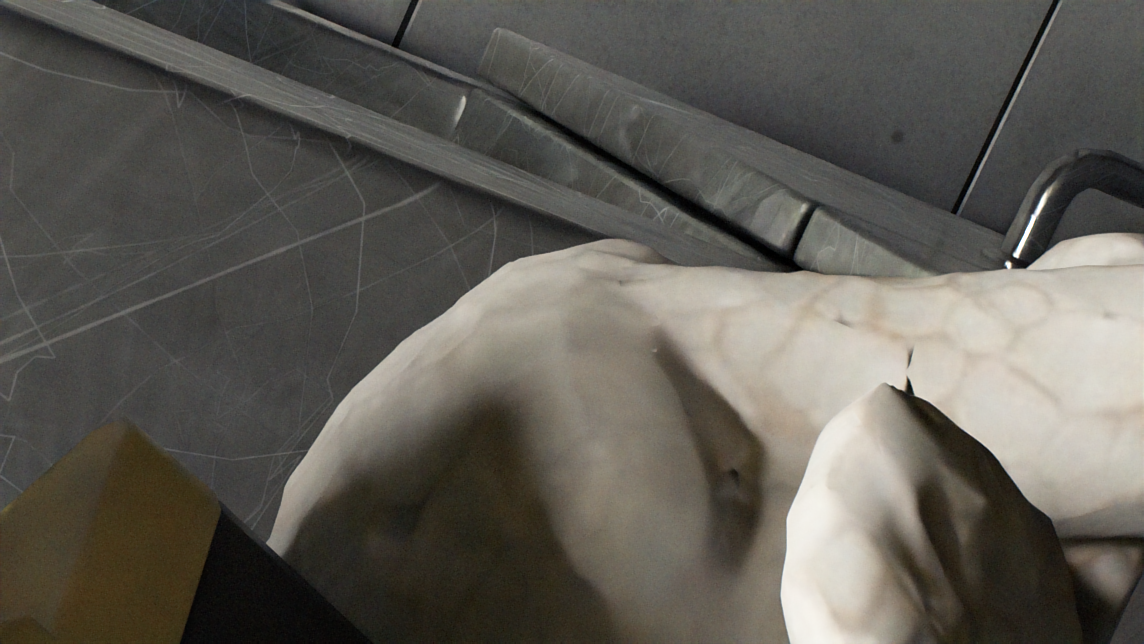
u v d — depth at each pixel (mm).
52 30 299
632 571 119
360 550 127
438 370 131
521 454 123
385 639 124
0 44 295
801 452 128
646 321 130
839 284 131
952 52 1391
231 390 315
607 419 122
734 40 1351
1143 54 1426
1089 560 137
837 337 129
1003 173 1421
